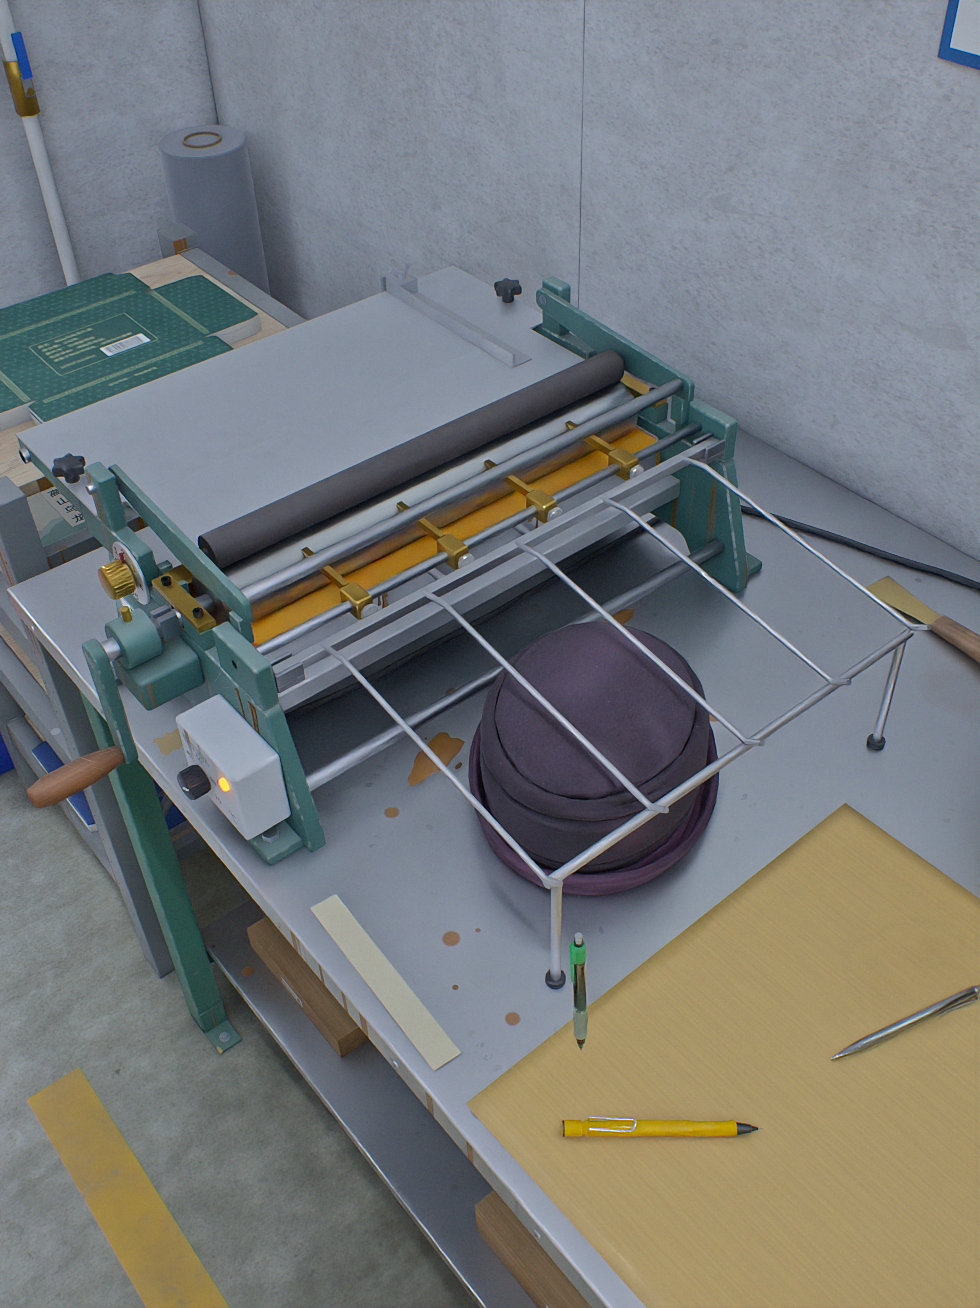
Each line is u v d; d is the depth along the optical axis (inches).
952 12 42.72
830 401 55.01
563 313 51.10
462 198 69.45
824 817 42.48
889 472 54.17
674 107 54.52
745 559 50.48
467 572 42.19
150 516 41.85
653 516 55.04
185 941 67.83
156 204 87.90
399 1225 64.94
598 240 62.20
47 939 78.41
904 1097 35.10
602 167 59.68
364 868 41.43
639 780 38.41
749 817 42.57
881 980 37.83
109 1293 62.86
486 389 49.62
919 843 41.57
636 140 57.16
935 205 46.70
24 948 77.97
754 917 39.61
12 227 82.40
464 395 49.34
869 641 48.80
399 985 38.10
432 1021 37.18
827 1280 31.60
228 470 45.99
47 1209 66.03
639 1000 37.56
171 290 66.54
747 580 51.69
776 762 44.35
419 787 43.94
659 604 50.74
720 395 60.29
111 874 74.01
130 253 88.55
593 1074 35.85
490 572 46.47
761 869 40.96
